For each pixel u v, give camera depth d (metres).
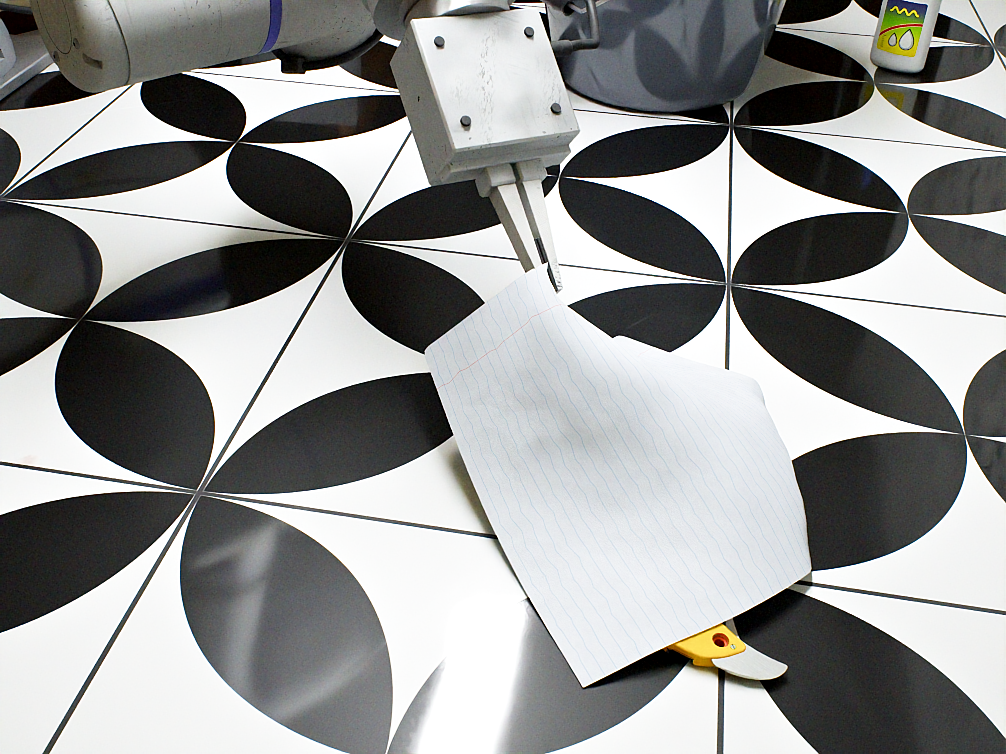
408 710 0.514
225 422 0.680
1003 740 0.510
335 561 0.588
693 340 0.766
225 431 0.673
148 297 0.790
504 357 0.605
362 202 0.916
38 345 0.739
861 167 0.997
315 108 1.068
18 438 0.662
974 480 0.656
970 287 0.834
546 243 0.611
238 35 0.690
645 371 0.593
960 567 0.598
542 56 0.623
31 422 0.674
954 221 0.919
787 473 0.607
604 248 0.866
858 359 0.754
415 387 0.714
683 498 0.579
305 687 0.523
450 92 0.595
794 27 1.297
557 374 0.589
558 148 0.628
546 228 0.613
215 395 0.701
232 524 0.609
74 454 0.652
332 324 0.769
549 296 0.594
